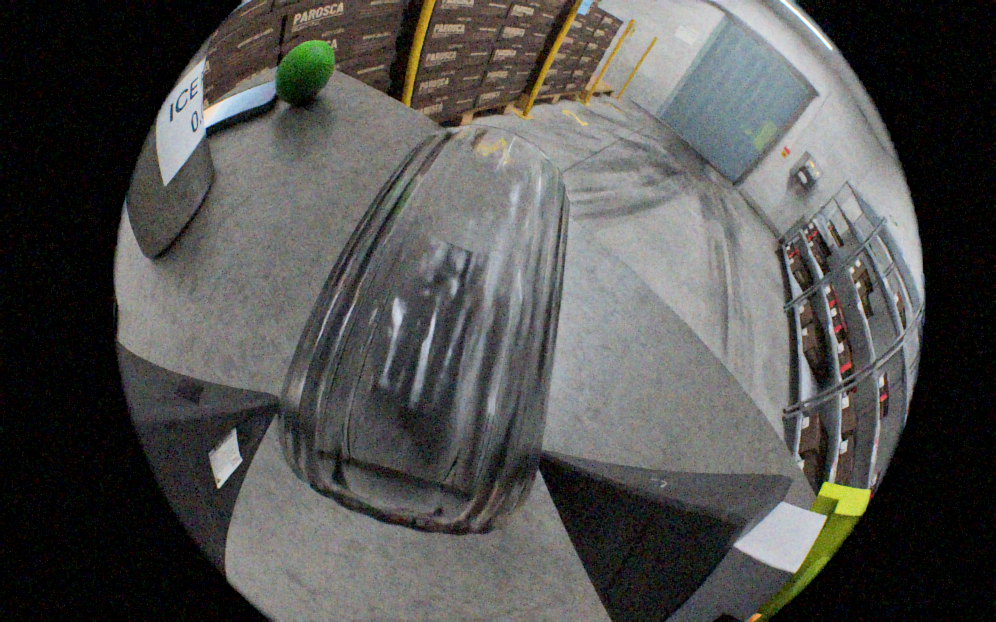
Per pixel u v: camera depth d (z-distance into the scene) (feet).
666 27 8.174
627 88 11.894
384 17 2.054
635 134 8.987
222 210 0.316
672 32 8.213
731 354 5.048
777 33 4.099
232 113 0.383
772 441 0.485
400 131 0.547
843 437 2.531
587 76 7.625
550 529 0.289
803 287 7.810
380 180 0.462
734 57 7.370
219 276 0.277
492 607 0.208
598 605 0.232
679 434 0.414
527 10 3.551
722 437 0.440
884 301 3.194
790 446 4.560
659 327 0.510
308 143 0.452
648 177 7.325
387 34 2.362
